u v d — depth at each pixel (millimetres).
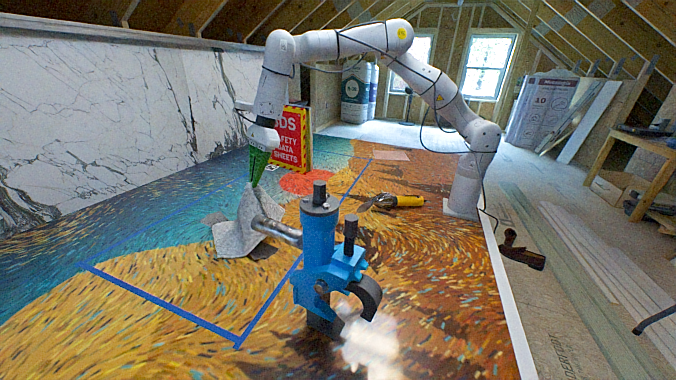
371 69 5538
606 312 1367
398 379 425
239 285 587
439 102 744
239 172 1175
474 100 5489
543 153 4058
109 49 835
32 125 706
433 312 545
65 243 690
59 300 532
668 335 1290
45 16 1600
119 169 930
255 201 685
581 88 4178
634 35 2935
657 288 1596
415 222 859
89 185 854
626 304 1478
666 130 2576
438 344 482
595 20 3412
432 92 729
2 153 665
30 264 617
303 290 435
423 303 565
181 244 707
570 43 4024
